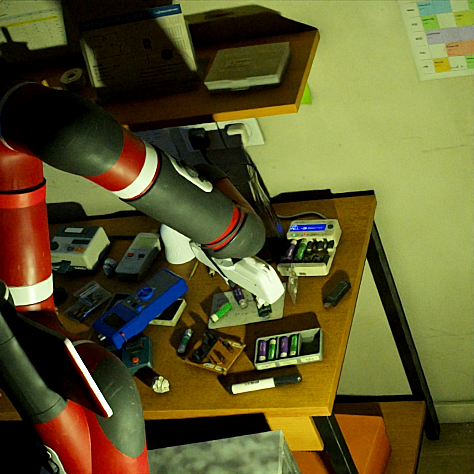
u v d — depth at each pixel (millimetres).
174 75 2288
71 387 1672
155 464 2135
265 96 2178
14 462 3141
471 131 2374
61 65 2498
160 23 2255
